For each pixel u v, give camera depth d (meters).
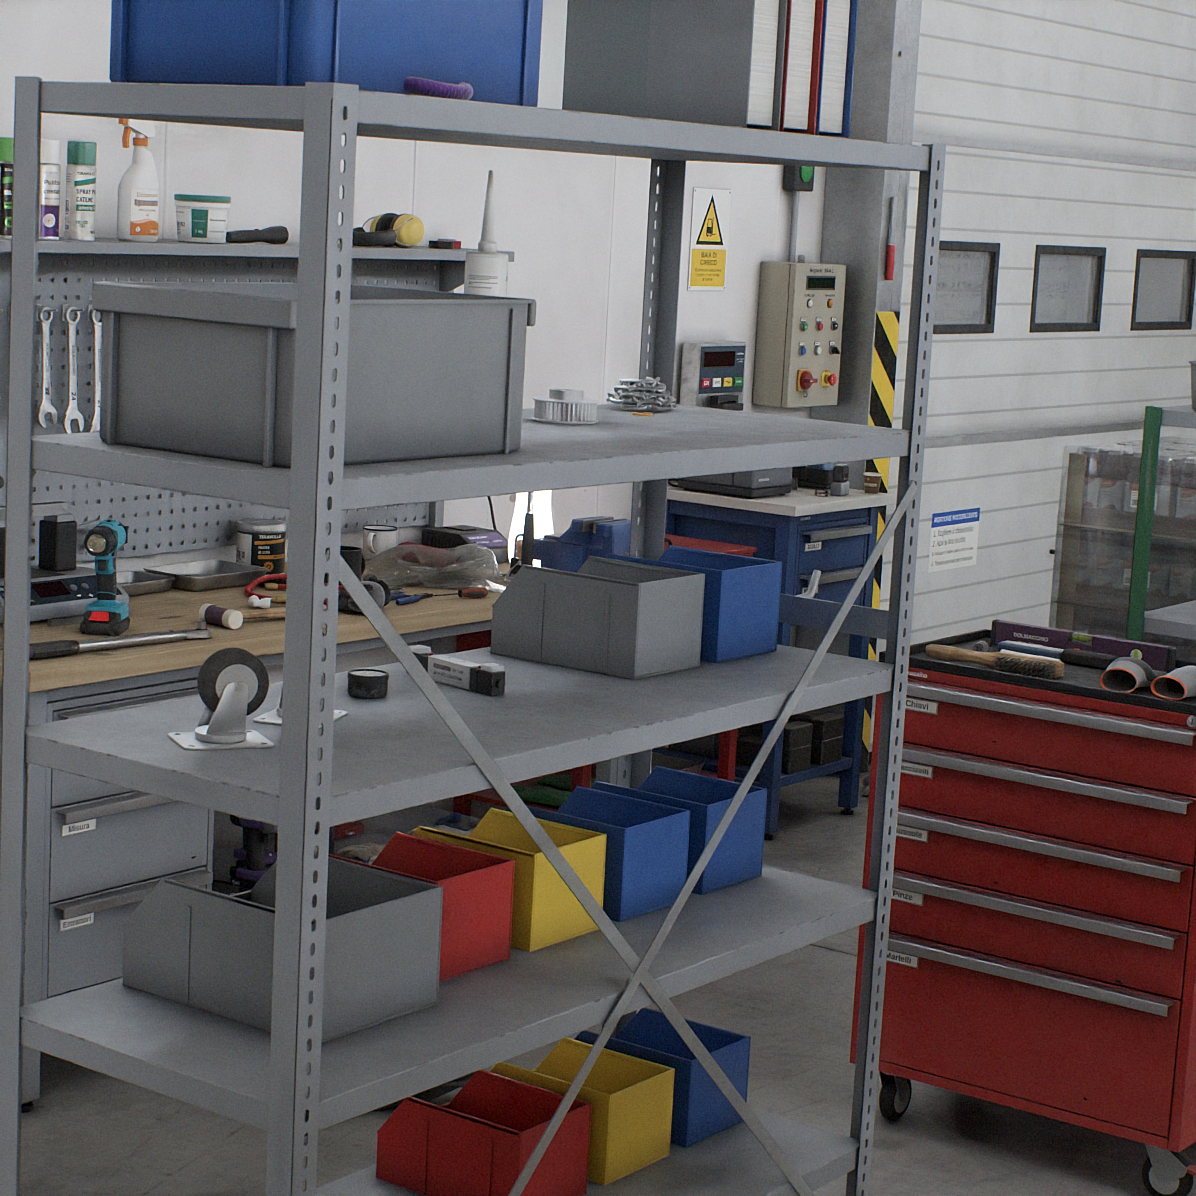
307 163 2.456
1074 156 9.258
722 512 7.412
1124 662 4.842
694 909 3.412
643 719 3.038
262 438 2.595
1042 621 9.417
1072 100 9.323
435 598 5.883
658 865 3.386
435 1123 3.297
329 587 2.520
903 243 8.148
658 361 3.692
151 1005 2.893
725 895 3.490
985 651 5.133
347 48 2.553
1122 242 9.680
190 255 5.563
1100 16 9.417
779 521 7.290
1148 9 9.737
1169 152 10.057
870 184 8.031
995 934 4.926
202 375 2.637
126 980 2.955
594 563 3.486
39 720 4.846
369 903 3.000
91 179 5.381
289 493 2.515
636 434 3.167
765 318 7.892
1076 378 9.514
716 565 3.598
